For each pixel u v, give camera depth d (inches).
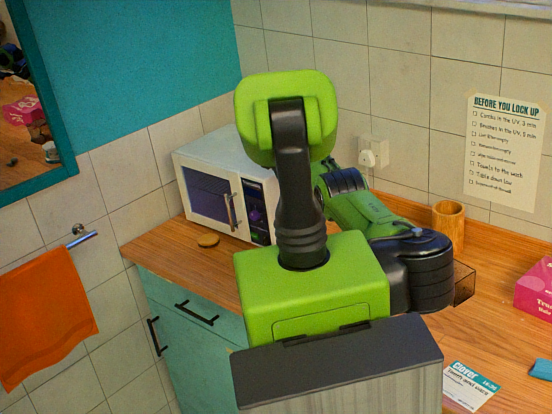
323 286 29.99
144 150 73.38
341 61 70.85
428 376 27.75
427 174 71.22
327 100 28.19
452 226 66.24
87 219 70.08
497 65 59.66
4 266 64.00
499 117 62.11
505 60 58.93
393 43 65.51
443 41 61.88
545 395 51.17
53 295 66.38
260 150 27.94
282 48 75.34
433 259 33.58
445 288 34.65
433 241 34.22
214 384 78.98
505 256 67.84
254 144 27.77
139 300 79.71
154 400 87.38
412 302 34.59
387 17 64.43
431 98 65.95
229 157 69.57
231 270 68.26
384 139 71.78
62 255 65.66
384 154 72.43
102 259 73.31
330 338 28.84
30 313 64.44
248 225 70.05
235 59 80.32
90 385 77.55
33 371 67.45
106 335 77.18
